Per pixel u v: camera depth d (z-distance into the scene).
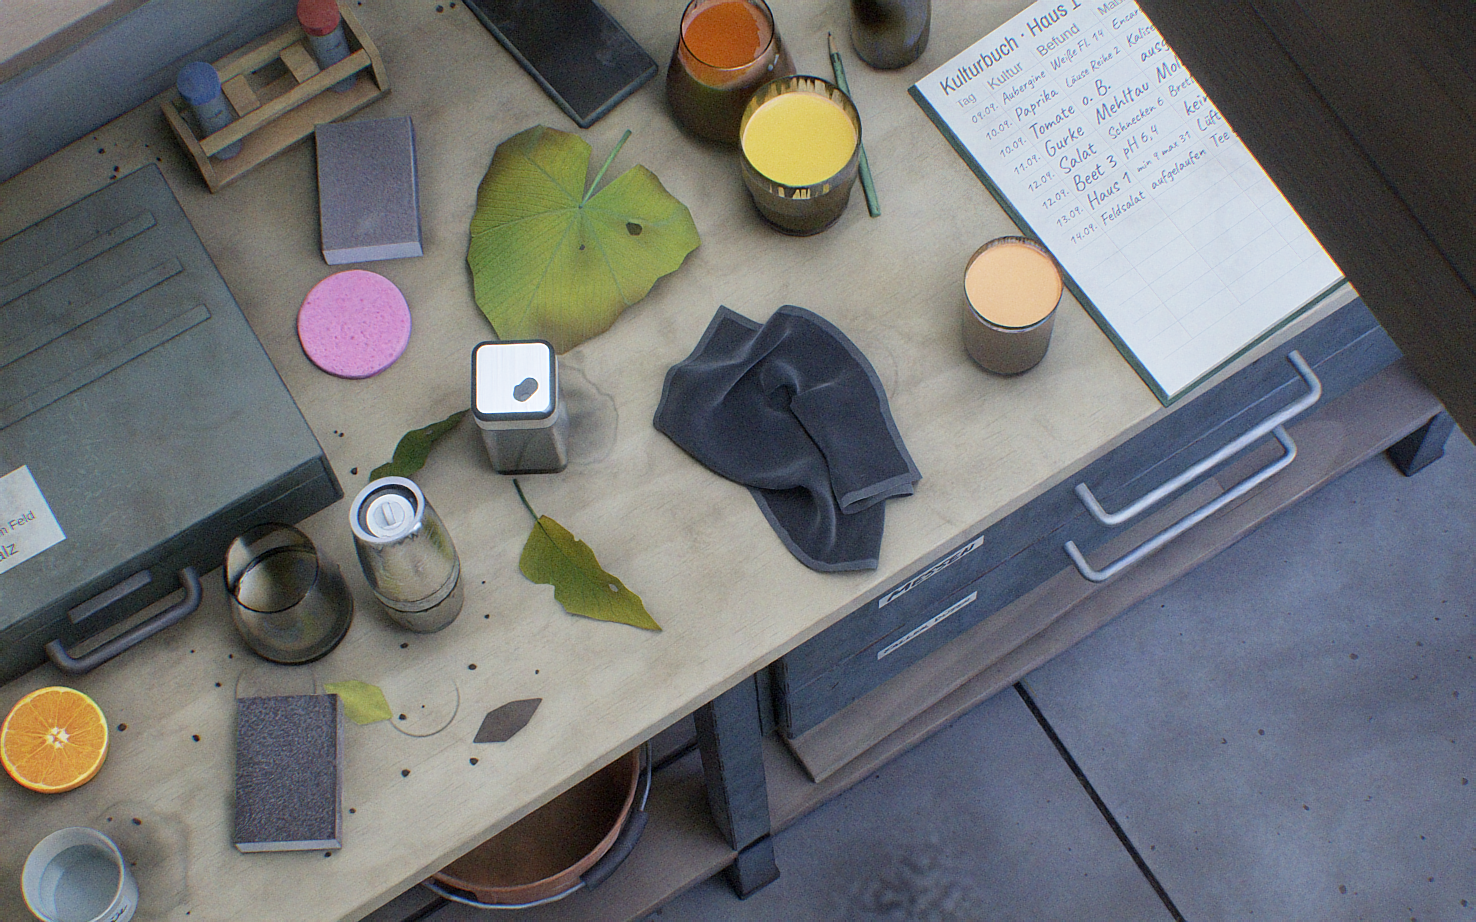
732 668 2.141
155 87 2.353
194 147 2.210
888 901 2.956
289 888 2.102
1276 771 2.985
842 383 2.192
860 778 2.837
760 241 2.242
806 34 2.293
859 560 2.150
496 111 2.281
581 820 2.781
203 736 2.137
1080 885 2.956
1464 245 0.217
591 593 2.152
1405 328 0.235
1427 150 0.213
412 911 2.764
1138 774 2.988
